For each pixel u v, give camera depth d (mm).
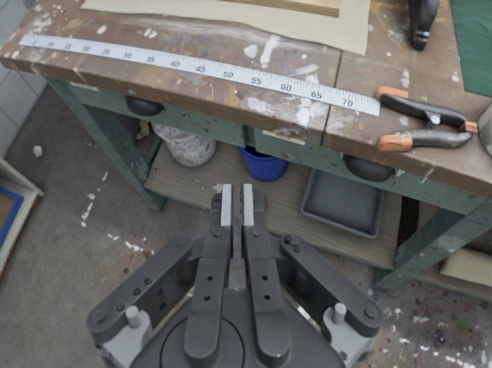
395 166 464
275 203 1110
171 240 152
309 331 120
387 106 467
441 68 495
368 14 547
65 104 1652
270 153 660
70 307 1226
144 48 539
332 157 596
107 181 1447
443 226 705
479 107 462
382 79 488
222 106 486
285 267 156
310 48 519
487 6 560
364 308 127
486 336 1113
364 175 560
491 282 911
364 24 534
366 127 454
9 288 1261
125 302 123
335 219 1074
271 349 105
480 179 417
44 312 1219
